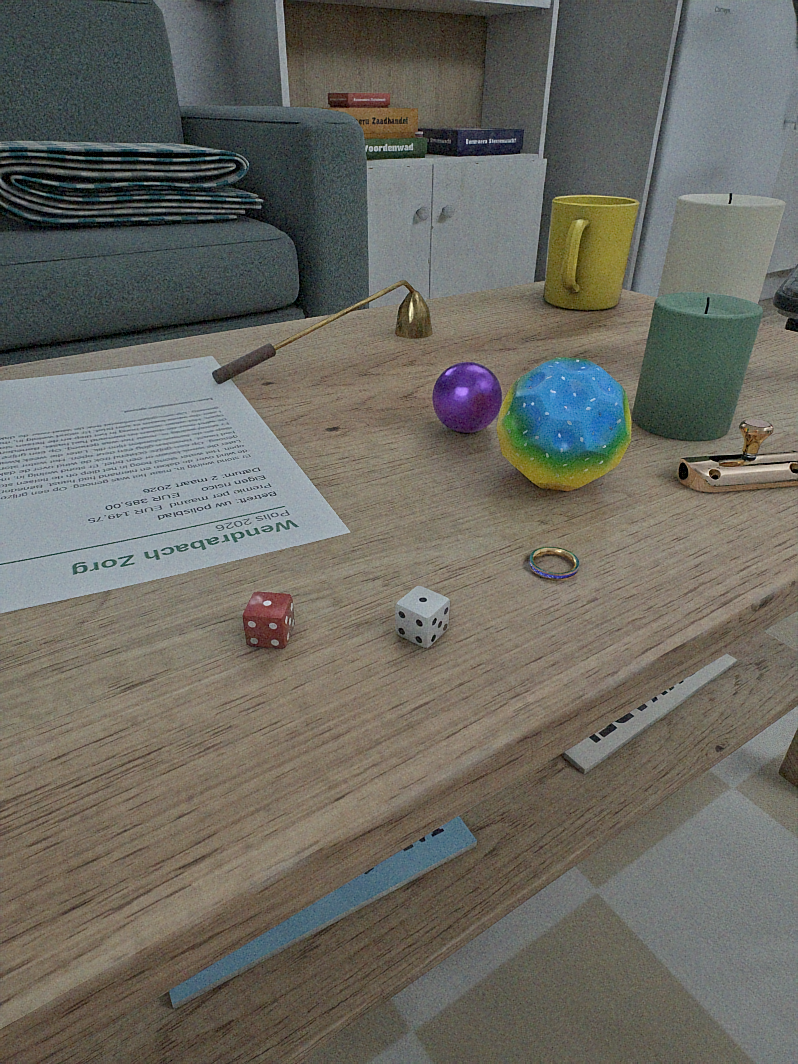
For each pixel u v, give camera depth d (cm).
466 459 39.6
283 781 20.8
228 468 38.4
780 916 58.8
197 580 29.5
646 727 56.6
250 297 110.1
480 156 183.8
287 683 24.3
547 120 199.7
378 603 28.2
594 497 35.9
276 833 19.3
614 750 54.5
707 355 39.0
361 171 111.4
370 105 169.5
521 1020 52.1
